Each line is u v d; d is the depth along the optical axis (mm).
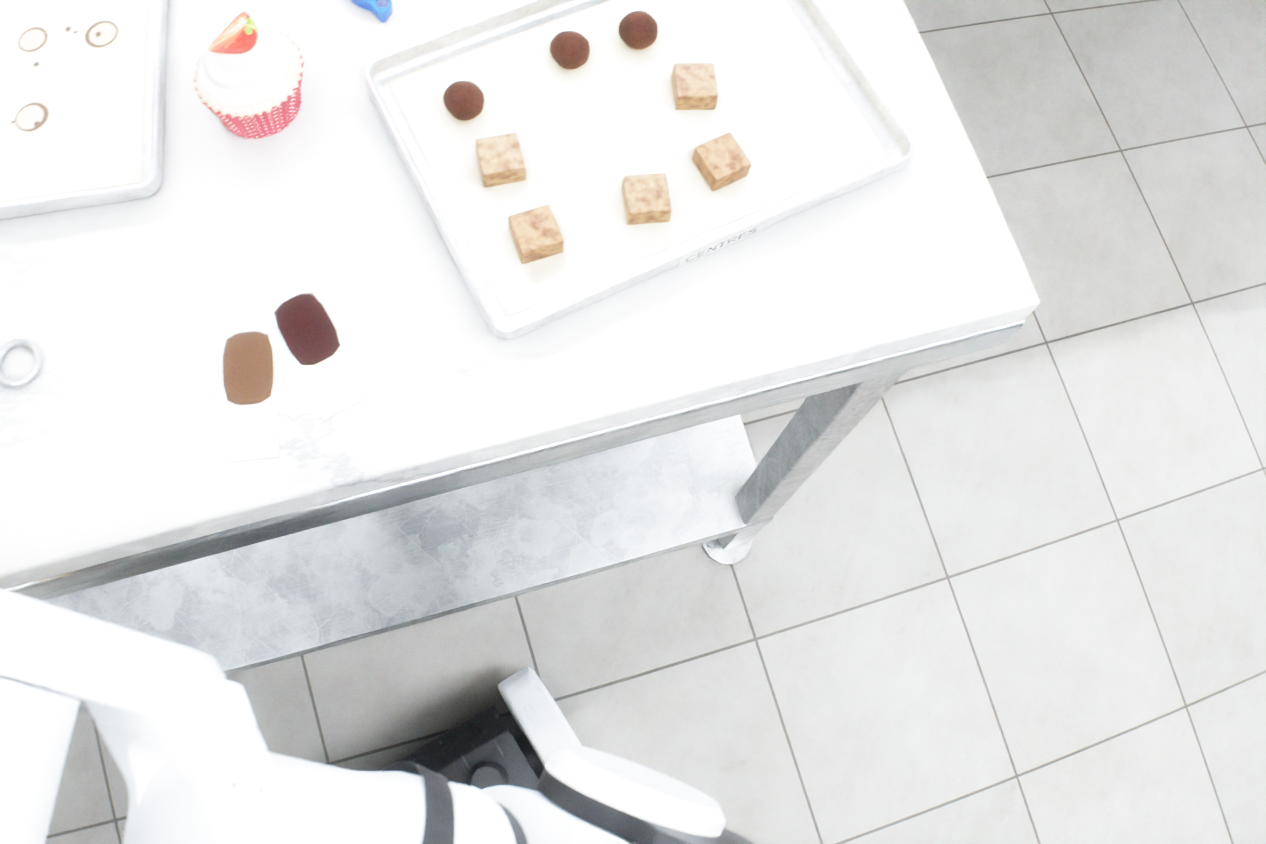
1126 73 1899
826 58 734
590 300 653
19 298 624
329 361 635
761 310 676
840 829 1458
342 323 643
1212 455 1690
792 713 1498
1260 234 1831
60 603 1236
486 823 406
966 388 1672
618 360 656
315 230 659
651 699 1482
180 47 687
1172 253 1793
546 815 423
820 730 1495
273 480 611
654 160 694
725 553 1548
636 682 1487
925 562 1583
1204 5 1980
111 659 294
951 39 1869
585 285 663
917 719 1514
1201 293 1777
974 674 1542
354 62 697
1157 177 1837
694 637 1514
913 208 710
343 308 646
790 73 726
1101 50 1907
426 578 1298
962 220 712
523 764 1236
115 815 1353
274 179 666
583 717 1465
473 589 1301
